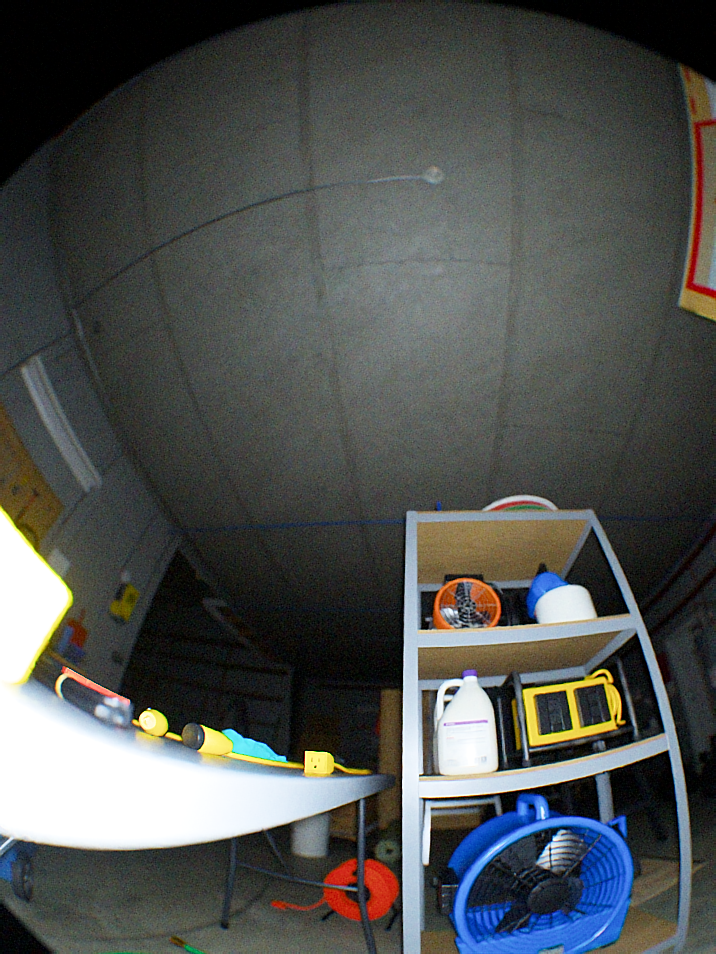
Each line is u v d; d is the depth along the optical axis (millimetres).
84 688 135
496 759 636
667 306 1352
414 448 2458
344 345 1802
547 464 2554
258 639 5778
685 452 2318
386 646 5489
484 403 2149
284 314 1588
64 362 1199
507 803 4052
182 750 194
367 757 6033
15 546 53
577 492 2785
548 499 2863
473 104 471
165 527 2957
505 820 671
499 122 571
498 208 1080
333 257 1332
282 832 1847
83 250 654
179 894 413
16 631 51
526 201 1017
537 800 601
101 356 1441
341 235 1223
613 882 387
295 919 533
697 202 369
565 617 873
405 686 714
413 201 1071
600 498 2833
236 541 3290
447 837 2146
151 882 392
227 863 891
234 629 5404
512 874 448
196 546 3353
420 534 1196
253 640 5841
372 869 840
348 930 522
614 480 2638
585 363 1838
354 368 1935
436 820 2631
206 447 2327
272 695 6376
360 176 917
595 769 537
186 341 1591
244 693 6749
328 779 295
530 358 1859
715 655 2327
